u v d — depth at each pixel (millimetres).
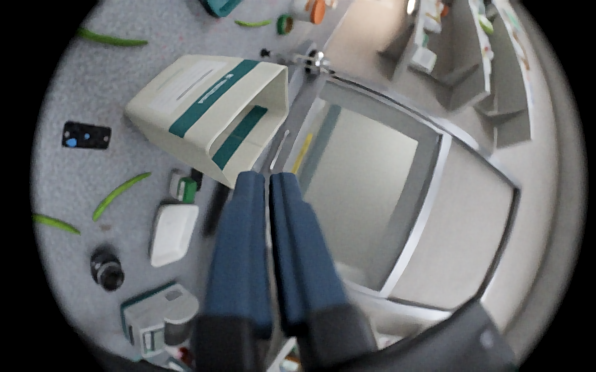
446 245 457
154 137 164
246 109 242
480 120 451
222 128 124
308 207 52
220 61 168
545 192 382
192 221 359
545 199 381
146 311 204
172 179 272
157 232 248
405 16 486
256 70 160
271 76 156
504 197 431
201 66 164
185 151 146
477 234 443
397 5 490
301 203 53
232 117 129
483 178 447
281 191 58
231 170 199
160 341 195
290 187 60
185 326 286
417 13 309
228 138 217
